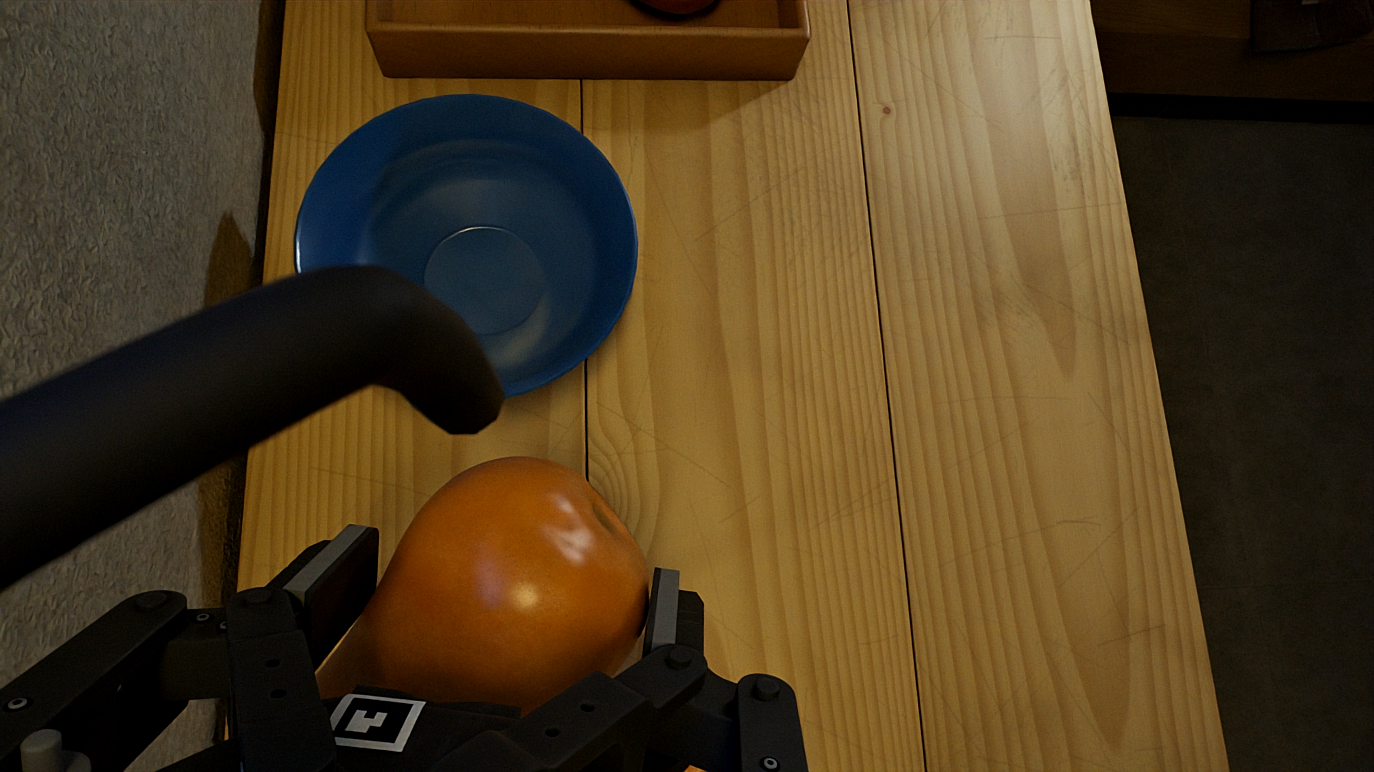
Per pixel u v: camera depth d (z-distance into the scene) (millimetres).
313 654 179
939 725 439
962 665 449
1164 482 490
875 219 508
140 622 154
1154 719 455
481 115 430
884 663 444
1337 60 1363
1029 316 505
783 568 449
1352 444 1446
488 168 455
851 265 498
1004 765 439
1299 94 1462
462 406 56
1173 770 450
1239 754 1287
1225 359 1454
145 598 159
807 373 478
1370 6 1309
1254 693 1314
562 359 414
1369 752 1315
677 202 493
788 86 523
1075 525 477
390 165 432
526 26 458
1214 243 1510
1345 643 1354
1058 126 542
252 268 454
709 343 475
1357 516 1413
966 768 436
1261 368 1459
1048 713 448
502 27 456
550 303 454
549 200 459
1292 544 1385
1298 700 1321
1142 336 512
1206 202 1529
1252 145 1574
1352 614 1368
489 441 445
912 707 440
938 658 448
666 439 458
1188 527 1368
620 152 496
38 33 275
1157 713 456
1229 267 1501
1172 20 1278
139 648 148
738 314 481
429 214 454
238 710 129
